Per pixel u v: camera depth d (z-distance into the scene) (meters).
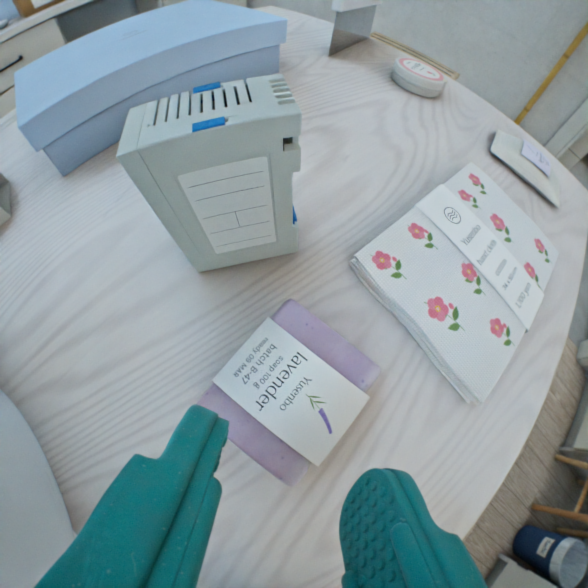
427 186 0.192
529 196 0.204
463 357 0.129
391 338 0.145
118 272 0.152
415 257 0.150
